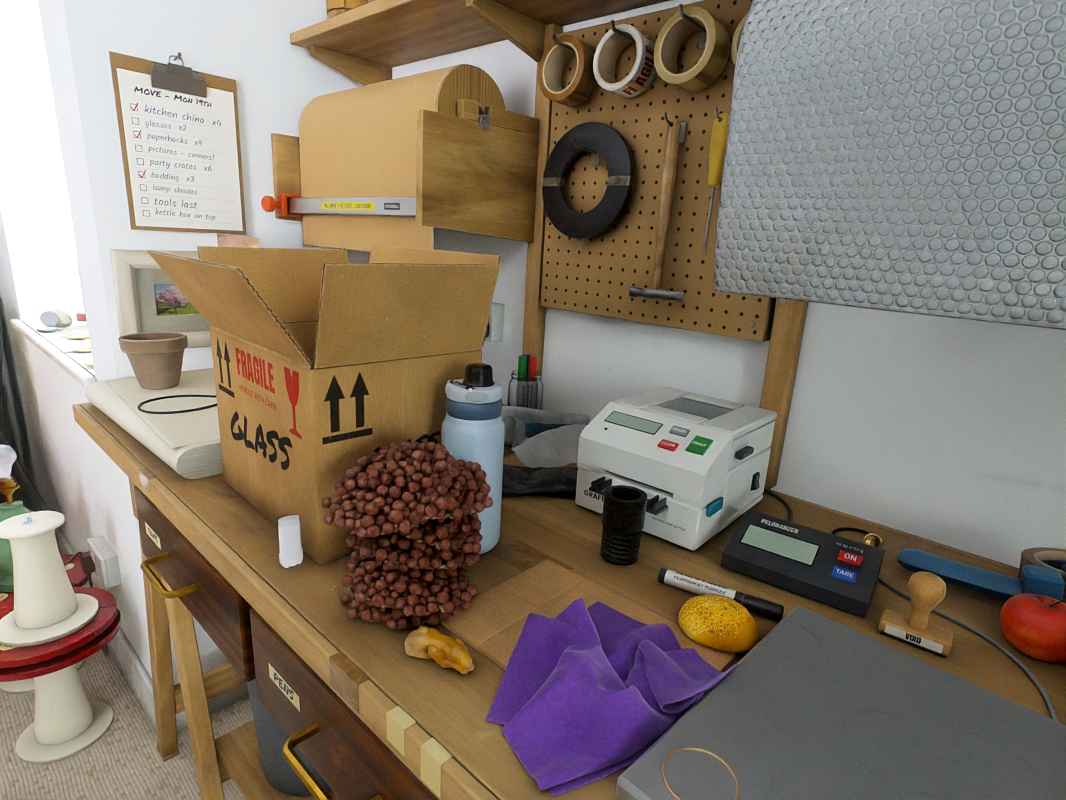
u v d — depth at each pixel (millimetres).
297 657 591
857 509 904
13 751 1417
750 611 630
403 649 548
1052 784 403
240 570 658
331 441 649
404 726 462
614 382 1177
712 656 556
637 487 787
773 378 931
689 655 547
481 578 671
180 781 1364
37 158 1955
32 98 1915
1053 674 564
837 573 660
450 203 1048
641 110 1005
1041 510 753
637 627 590
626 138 1033
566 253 1163
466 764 431
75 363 1479
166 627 1282
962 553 790
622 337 1148
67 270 2074
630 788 383
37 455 2299
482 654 548
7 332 2306
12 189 1928
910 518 856
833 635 548
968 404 788
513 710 482
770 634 545
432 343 709
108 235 1183
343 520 539
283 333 590
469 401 656
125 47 1138
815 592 658
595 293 1132
